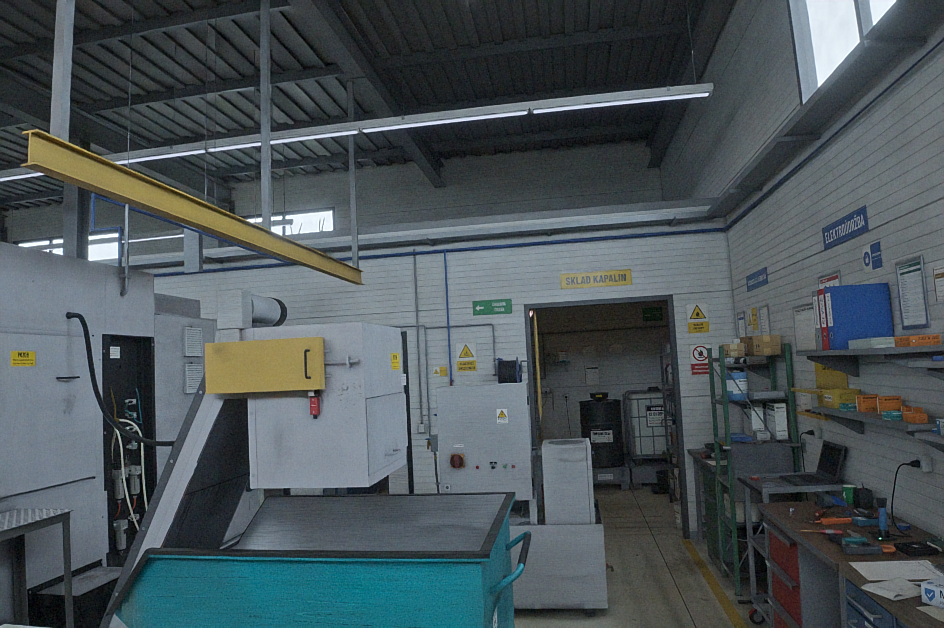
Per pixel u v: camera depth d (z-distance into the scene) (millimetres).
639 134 9659
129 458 3845
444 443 4426
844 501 3347
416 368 6422
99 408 3504
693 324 6020
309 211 10603
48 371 3128
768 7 4387
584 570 4206
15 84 6430
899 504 3012
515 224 6375
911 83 2667
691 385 5981
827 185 3658
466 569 2034
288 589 2124
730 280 5998
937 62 2458
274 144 9278
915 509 2860
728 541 4855
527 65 7143
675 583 4726
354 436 2350
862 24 3098
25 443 2951
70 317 3305
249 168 10053
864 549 2511
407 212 10331
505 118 8782
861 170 3214
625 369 9582
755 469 4283
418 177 10348
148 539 2453
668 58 7177
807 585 2970
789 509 3344
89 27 5761
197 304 5530
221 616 2155
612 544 5855
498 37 6483
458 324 6388
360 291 6583
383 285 6546
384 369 2628
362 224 10439
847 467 3613
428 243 6505
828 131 3580
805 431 4274
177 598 2187
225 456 2651
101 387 3532
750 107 5009
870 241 3176
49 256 3210
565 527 4249
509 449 4350
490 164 10171
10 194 10643
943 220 2518
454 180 10247
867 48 2569
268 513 3103
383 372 2611
